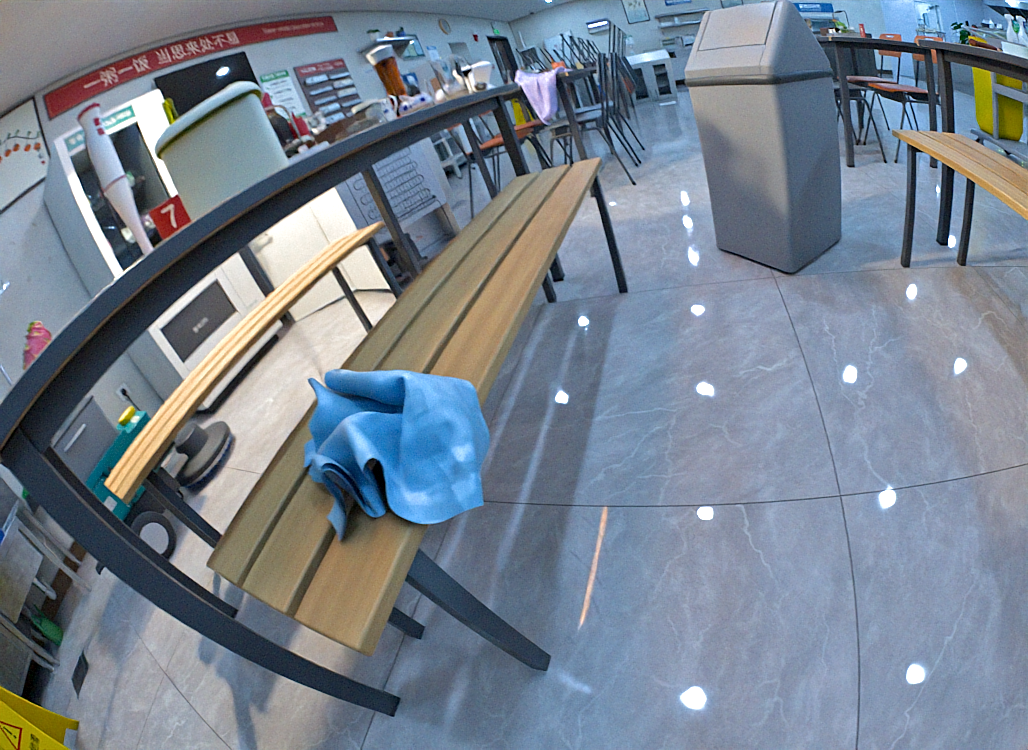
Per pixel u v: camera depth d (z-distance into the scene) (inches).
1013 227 37.11
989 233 38.52
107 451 35.92
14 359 37.81
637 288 54.81
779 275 47.30
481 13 238.66
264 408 65.06
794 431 30.64
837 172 42.18
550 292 57.80
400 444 14.82
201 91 76.95
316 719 22.42
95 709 20.14
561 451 37.60
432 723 21.49
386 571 12.37
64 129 40.57
